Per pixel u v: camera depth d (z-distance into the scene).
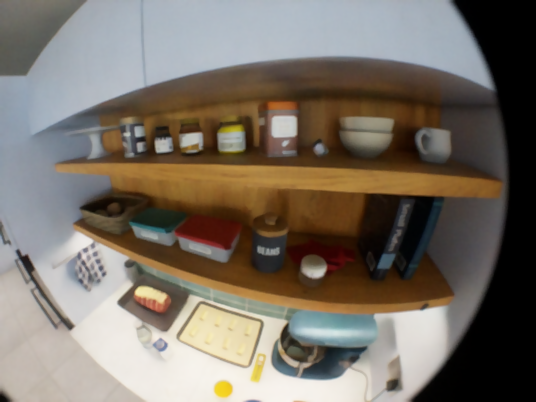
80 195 0.780
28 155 0.539
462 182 0.133
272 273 0.419
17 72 0.757
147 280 1.025
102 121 0.720
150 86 0.246
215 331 0.709
